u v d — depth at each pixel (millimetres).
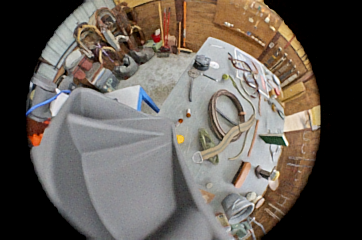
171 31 1259
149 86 1540
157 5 567
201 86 395
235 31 637
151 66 1674
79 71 771
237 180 243
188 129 357
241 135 294
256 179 243
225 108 358
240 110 327
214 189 278
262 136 276
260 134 291
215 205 249
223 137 314
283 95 244
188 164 324
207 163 315
